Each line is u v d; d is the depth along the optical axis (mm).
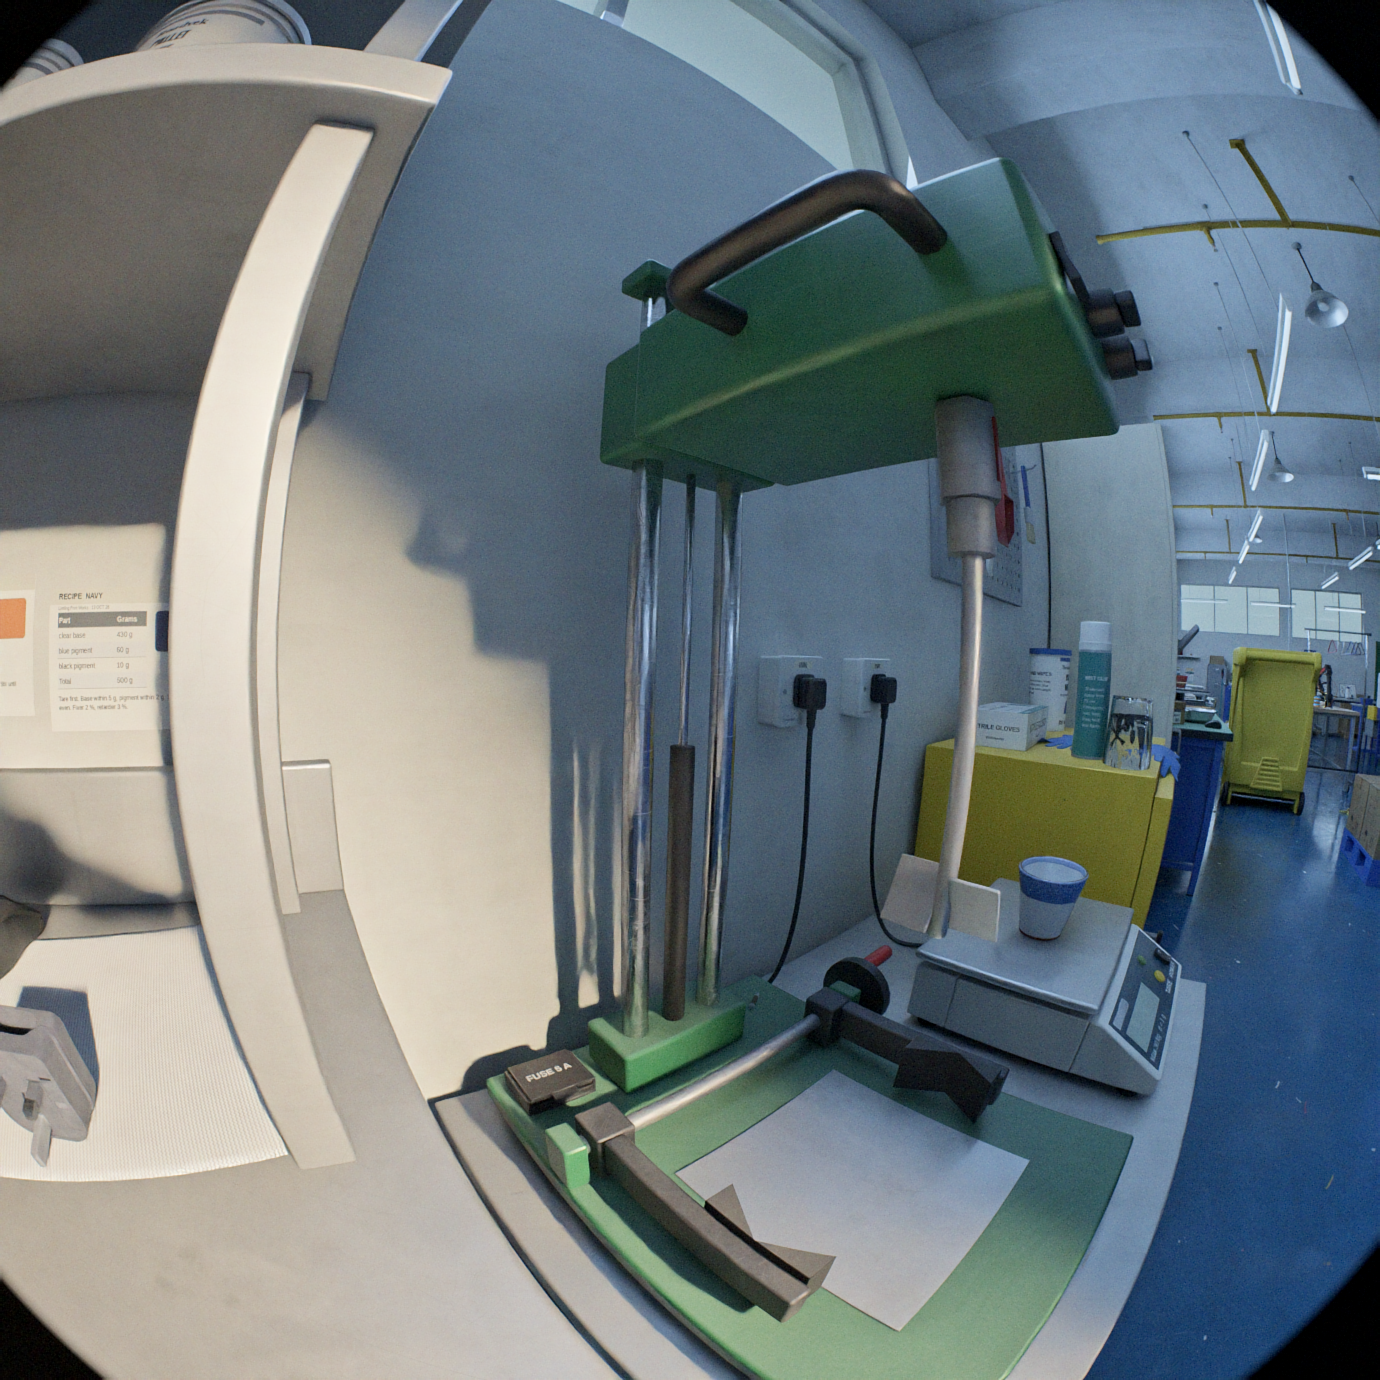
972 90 1142
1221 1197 347
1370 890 1057
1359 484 3040
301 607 361
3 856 168
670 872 464
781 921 751
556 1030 526
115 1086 103
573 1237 279
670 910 465
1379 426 1541
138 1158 77
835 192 160
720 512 471
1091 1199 210
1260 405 2595
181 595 103
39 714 218
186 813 106
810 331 244
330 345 257
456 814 453
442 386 411
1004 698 1293
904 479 891
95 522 241
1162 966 484
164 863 265
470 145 370
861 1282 200
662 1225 255
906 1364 122
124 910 235
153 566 279
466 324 414
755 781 689
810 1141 352
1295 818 2330
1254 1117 494
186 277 147
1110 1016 395
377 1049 198
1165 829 604
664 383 339
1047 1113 326
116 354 178
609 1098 411
